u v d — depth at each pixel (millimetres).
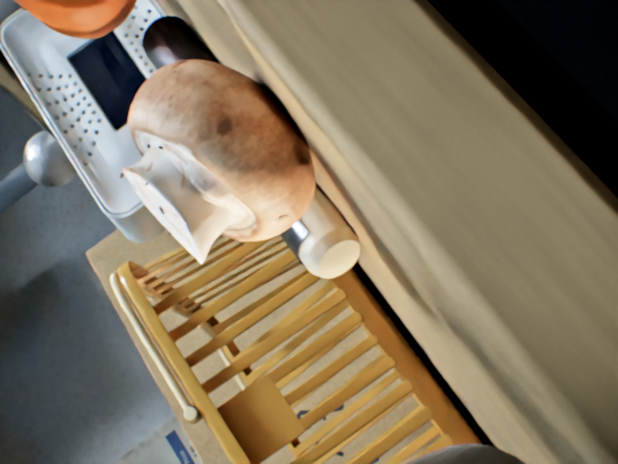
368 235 204
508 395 155
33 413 909
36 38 436
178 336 310
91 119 418
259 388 301
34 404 913
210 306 313
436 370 320
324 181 217
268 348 306
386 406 295
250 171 180
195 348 508
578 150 174
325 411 296
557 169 137
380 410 295
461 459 94
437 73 148
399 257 171
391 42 153
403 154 144
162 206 189
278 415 297
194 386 298
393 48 152
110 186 407
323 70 154
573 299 129
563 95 179
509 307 131
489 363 149
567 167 136
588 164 172
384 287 278
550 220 134
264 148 180
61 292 954
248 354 305
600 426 121
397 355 303
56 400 908
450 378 275
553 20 186
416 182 142
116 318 926
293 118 182
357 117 149
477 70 147
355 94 151
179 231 193
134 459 862
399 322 336
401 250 160
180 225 187
